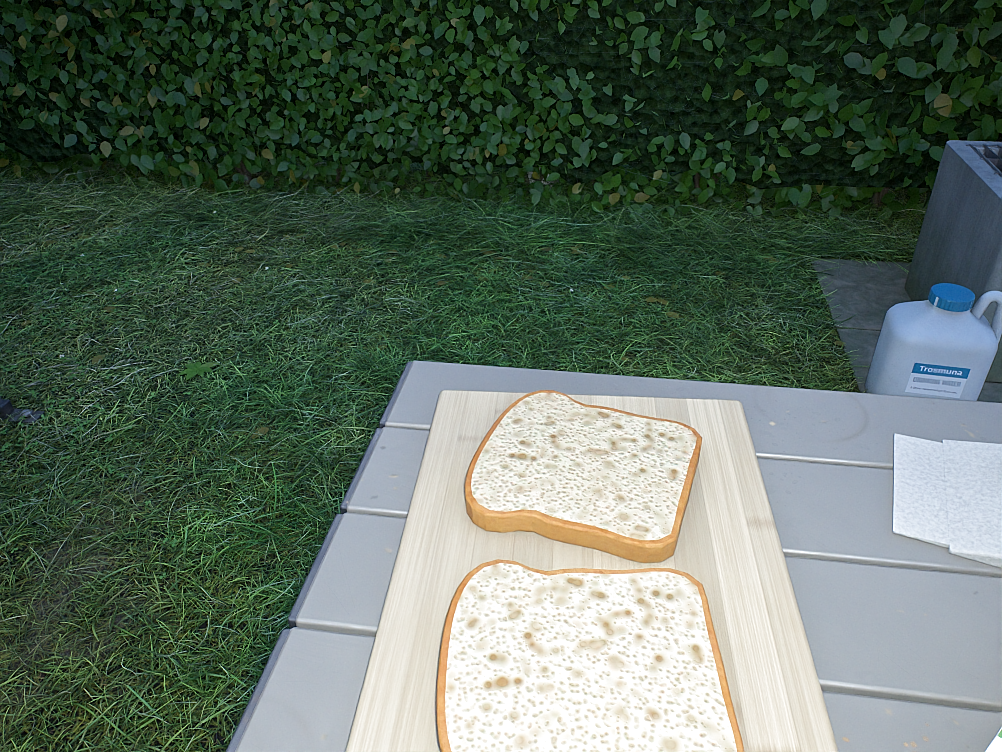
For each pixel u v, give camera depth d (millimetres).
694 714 294
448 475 426
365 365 1759
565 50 2169
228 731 1060
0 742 1051
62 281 2149
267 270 2166
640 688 304
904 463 441
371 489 434
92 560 1317
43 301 2056
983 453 441
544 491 396
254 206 2584
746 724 305
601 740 286
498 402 481
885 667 337
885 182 2237
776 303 2009
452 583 364
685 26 2095
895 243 2230
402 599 357
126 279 2096
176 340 1899
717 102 2192
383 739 301
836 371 1744
